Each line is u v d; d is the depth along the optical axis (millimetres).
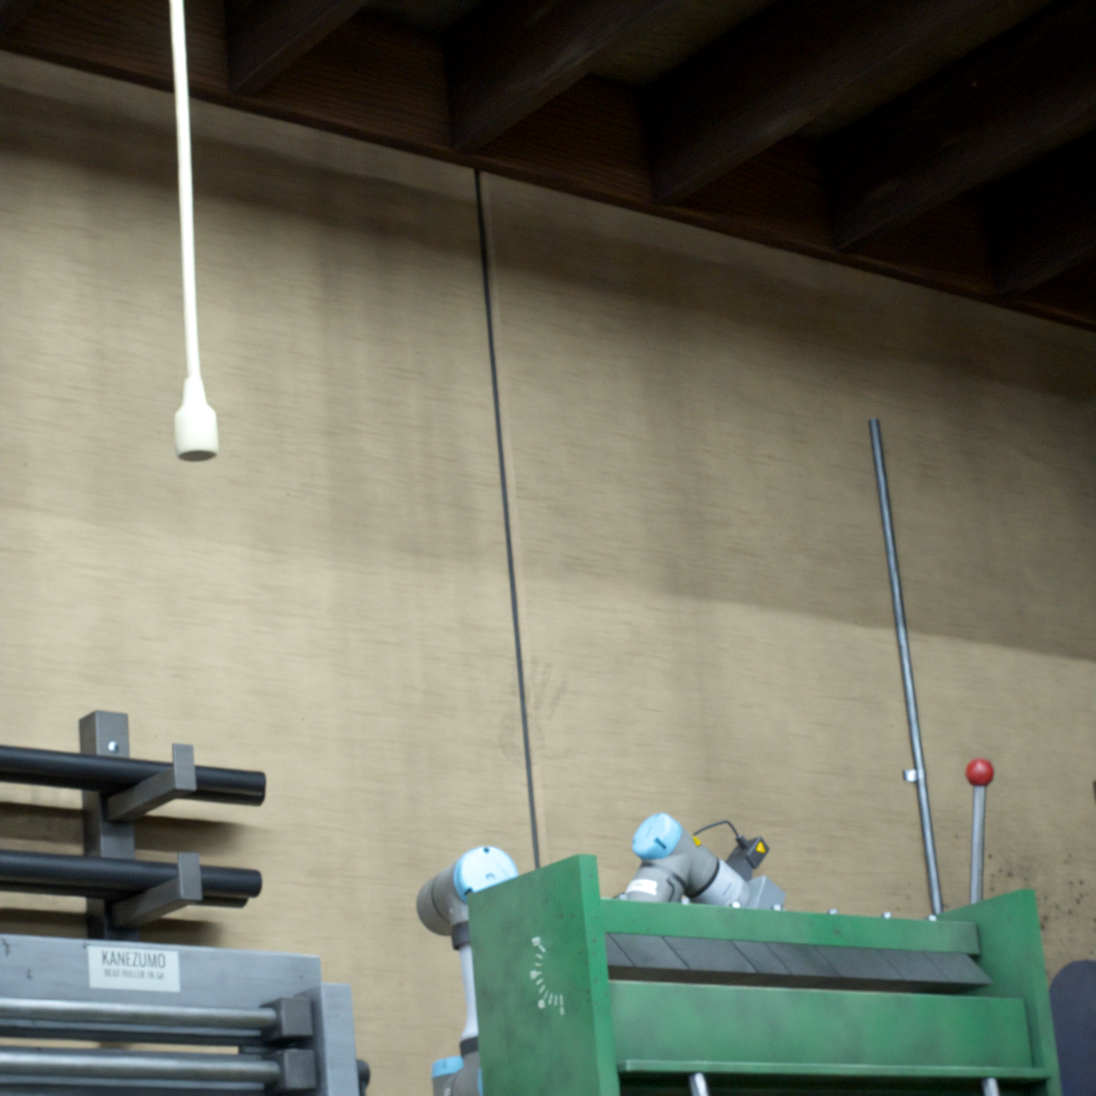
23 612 3714
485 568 4226
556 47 4207
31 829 3620
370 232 4294
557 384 4434
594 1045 2880
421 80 4403
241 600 3936
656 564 4443
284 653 3953
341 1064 2788
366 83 4330
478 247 4422
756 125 4450
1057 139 5009
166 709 3804
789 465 4700
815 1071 3029
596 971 2908
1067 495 5129
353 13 3965
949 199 5122
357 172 4316
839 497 4751
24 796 3629
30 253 3898
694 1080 2931
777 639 4556
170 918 3705
